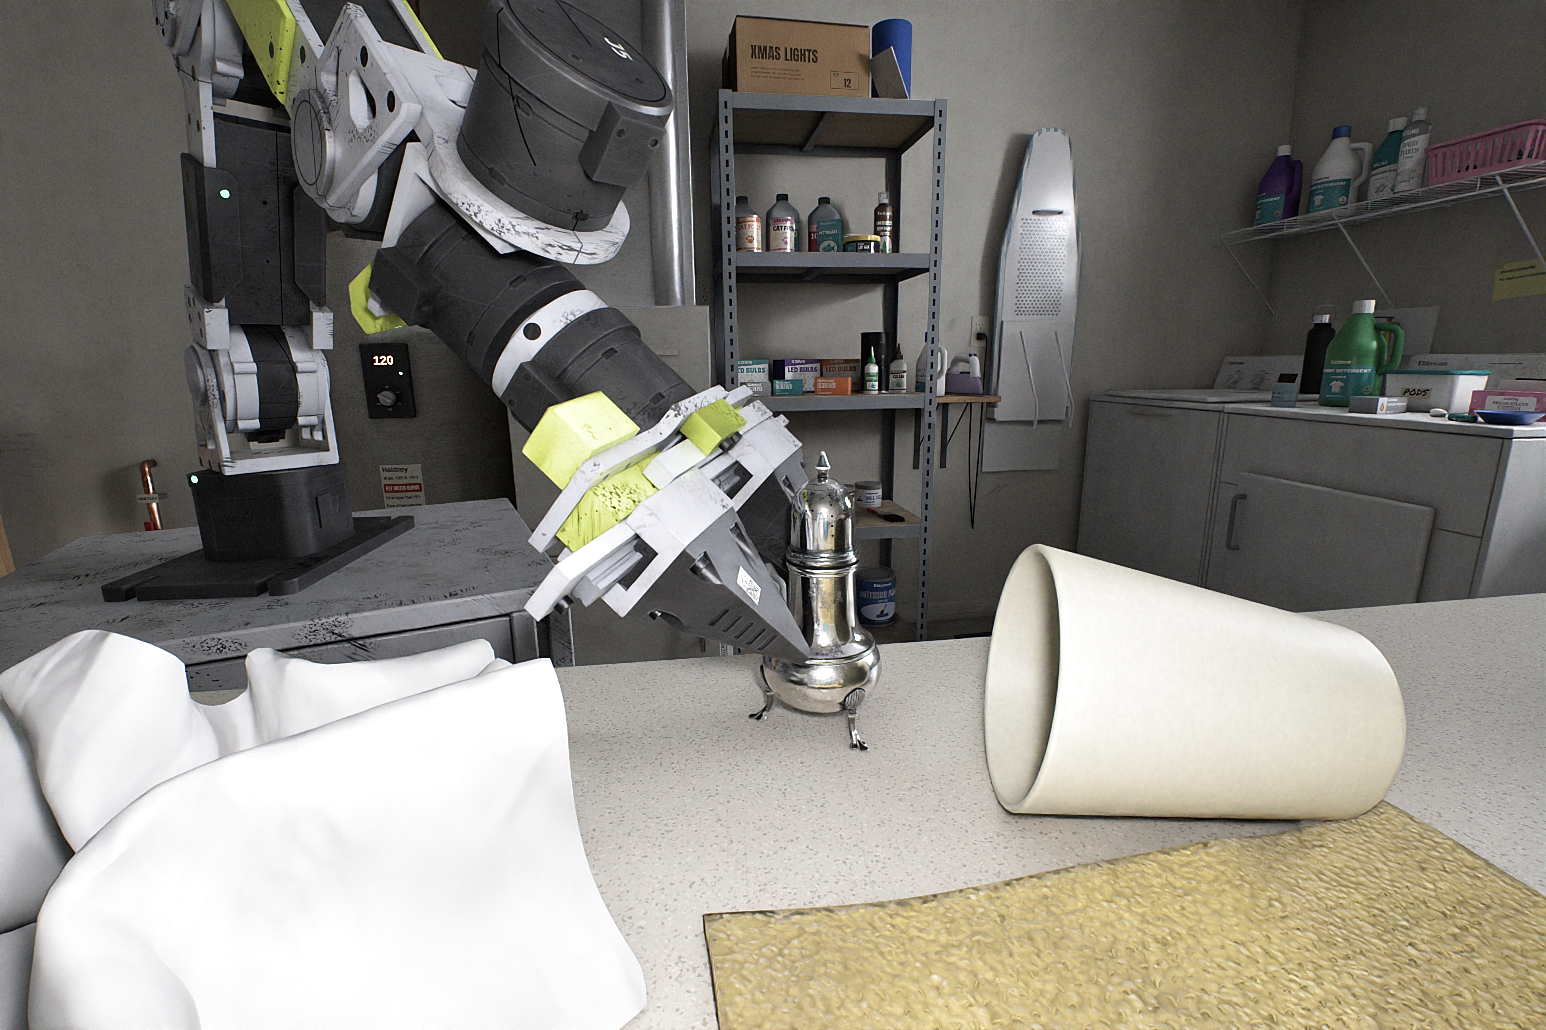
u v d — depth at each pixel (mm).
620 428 232
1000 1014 156
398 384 1859
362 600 452
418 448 1921
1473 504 1387
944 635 2709
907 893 198
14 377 1640
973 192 2502
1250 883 190
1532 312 1894
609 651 1945
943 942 175
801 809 237
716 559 233
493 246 238
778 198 2272
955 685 326
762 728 290
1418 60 2147
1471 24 1994
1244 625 206
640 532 222
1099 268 2633
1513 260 1932
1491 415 1389
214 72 391
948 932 178
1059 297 2572
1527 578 1397
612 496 225
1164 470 2314
